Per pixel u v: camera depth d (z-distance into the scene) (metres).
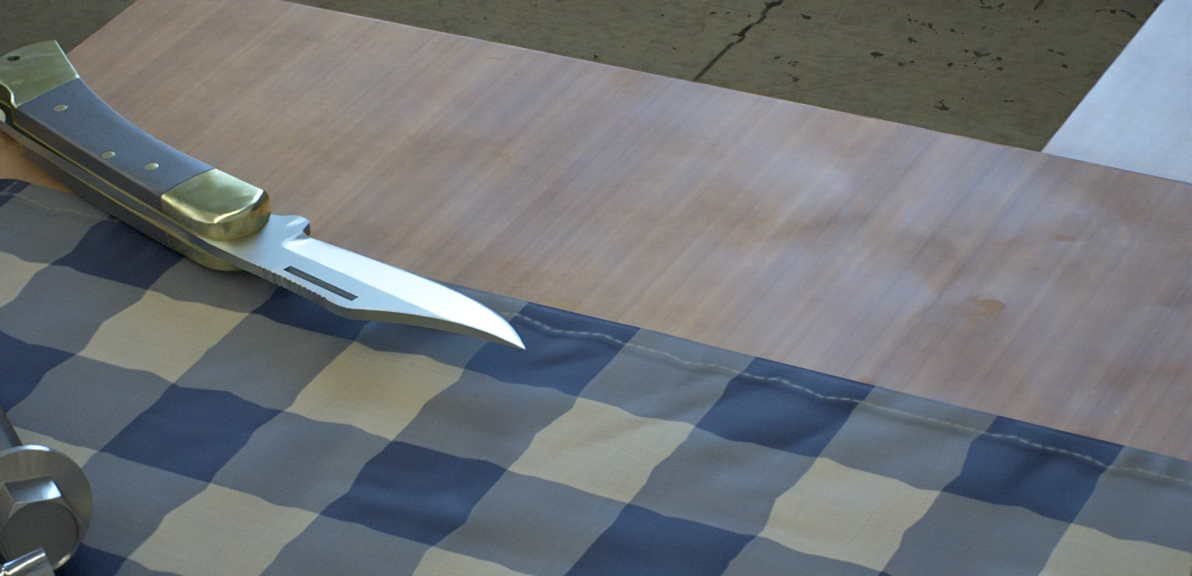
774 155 0.733
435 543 0.619
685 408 0.650
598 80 0.769
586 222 0.715
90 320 0.697
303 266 0.688
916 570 0.600
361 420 0.656
